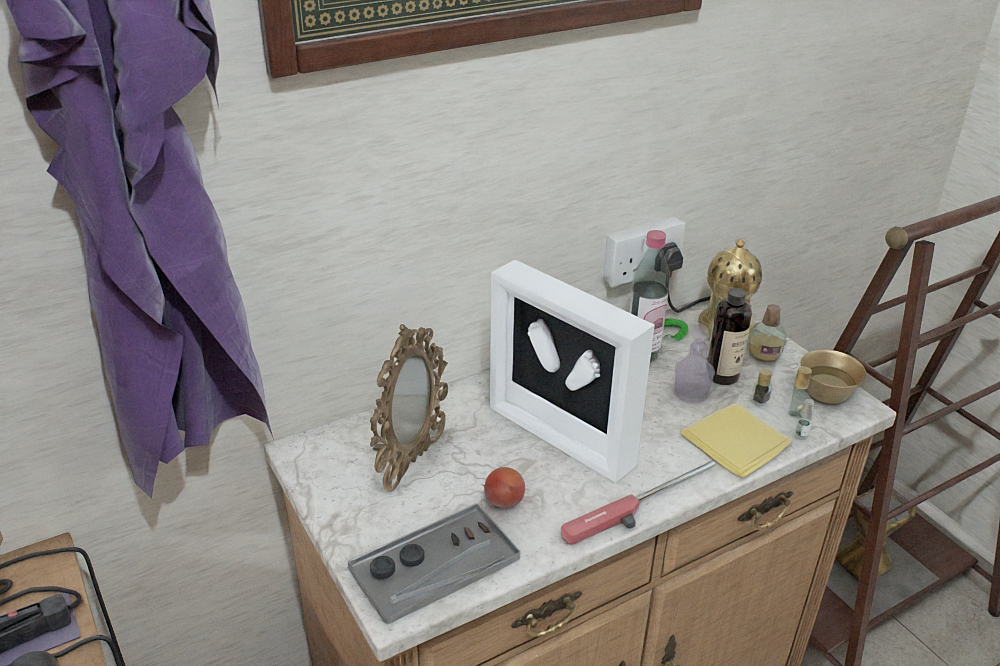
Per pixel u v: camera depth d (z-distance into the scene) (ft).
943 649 6.768
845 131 5.737
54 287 3.706
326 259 4.294
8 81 3.251
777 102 5.298
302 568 4.914
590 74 4.531
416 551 3.999
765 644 5.625
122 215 3.393
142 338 3.753
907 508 5.846
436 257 4.613
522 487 4.138
